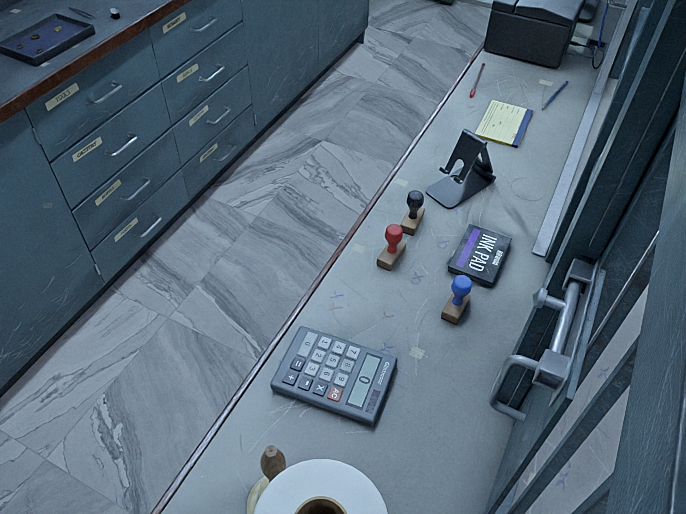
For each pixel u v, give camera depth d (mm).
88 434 1762
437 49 3402
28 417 1795
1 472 1675
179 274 2202
